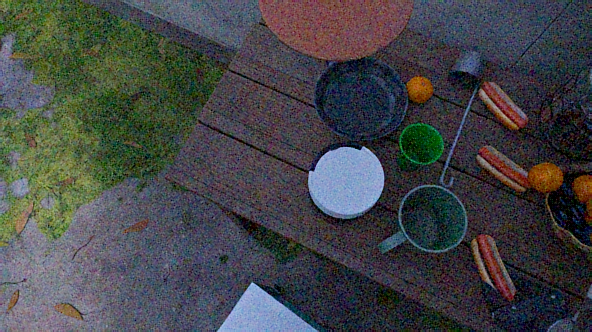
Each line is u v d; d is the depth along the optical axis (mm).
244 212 817
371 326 1456
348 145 701
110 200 1602
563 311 646
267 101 898
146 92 1752
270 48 943
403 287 772
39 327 1452
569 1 815
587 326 385
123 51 1819
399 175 843
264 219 813
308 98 901
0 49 1825
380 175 680
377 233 805
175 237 1556
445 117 887
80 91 1758
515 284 746
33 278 1506
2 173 1637
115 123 1706
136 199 1604
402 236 692
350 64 900
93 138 1685
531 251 794
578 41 885
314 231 806
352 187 675
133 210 1590
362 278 1509
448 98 902
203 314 1467
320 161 689
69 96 1750
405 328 1449
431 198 759
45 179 1630
